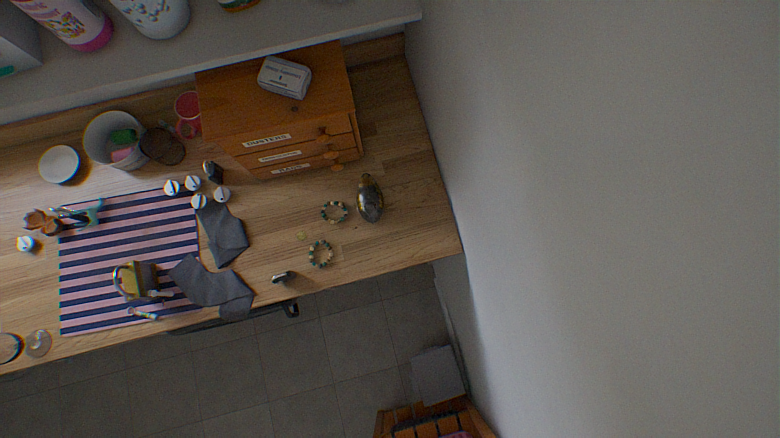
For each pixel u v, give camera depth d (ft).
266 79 2.577
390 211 3.553
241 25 2.373
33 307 3.391
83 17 2.143
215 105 2.661
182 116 3.397
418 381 5.243
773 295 0.732
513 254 2.171
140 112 3.681
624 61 0.957
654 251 1.024
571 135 1.277
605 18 0.984
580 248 1.408
